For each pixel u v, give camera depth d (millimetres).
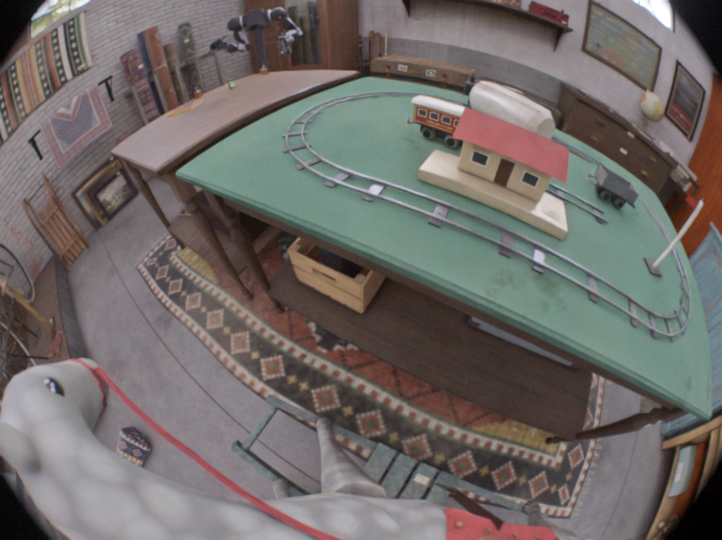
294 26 1176
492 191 344
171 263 1256
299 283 925
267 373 904
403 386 871
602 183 363
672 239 330
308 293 899
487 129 297
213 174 439
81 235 1357
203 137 541
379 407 826
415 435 756
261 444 737
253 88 871
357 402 840
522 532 149
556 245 306
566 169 254
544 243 309
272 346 974
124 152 624
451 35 1607
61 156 833
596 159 550
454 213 344
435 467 676
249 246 714
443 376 706
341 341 988
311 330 1018
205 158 492
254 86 902
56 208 1035
